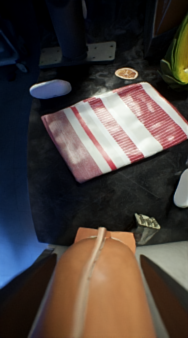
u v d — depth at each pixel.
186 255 0.134
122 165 0.176
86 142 0.187
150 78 0.193
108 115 0.186
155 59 0.195
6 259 1.077
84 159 0.179
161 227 0.172
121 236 0.099
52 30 0.233
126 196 0.183
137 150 0.174
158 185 0.179
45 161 0.203
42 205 0.198
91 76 0.209
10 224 1.098
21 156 1.131
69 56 0.196
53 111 0.210
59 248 0.182
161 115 0.173
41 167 0.203
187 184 0.136
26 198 1.092
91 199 0.189
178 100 0.184
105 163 0.176
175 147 0.180
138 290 0.050
